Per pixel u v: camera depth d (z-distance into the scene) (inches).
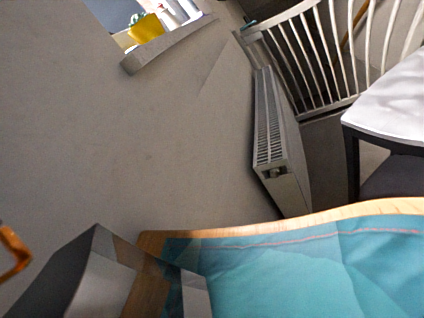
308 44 109.81
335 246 3.24
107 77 8.83
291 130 27.49
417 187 18.36
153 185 9.72
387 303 2.47
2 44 5.38
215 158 15.62
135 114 9.98
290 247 3.92
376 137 11.90
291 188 20.20
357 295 2.61
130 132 9.40
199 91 16.65
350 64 60.57
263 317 3.09
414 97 11.61
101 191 7.21
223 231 5.54
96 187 7.06
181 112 13.56
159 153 10.73
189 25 16.69
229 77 24.77
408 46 30.97
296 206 22.58
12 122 4.94
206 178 13.81
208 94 17.94
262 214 20.82
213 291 4.14
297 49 115.51
